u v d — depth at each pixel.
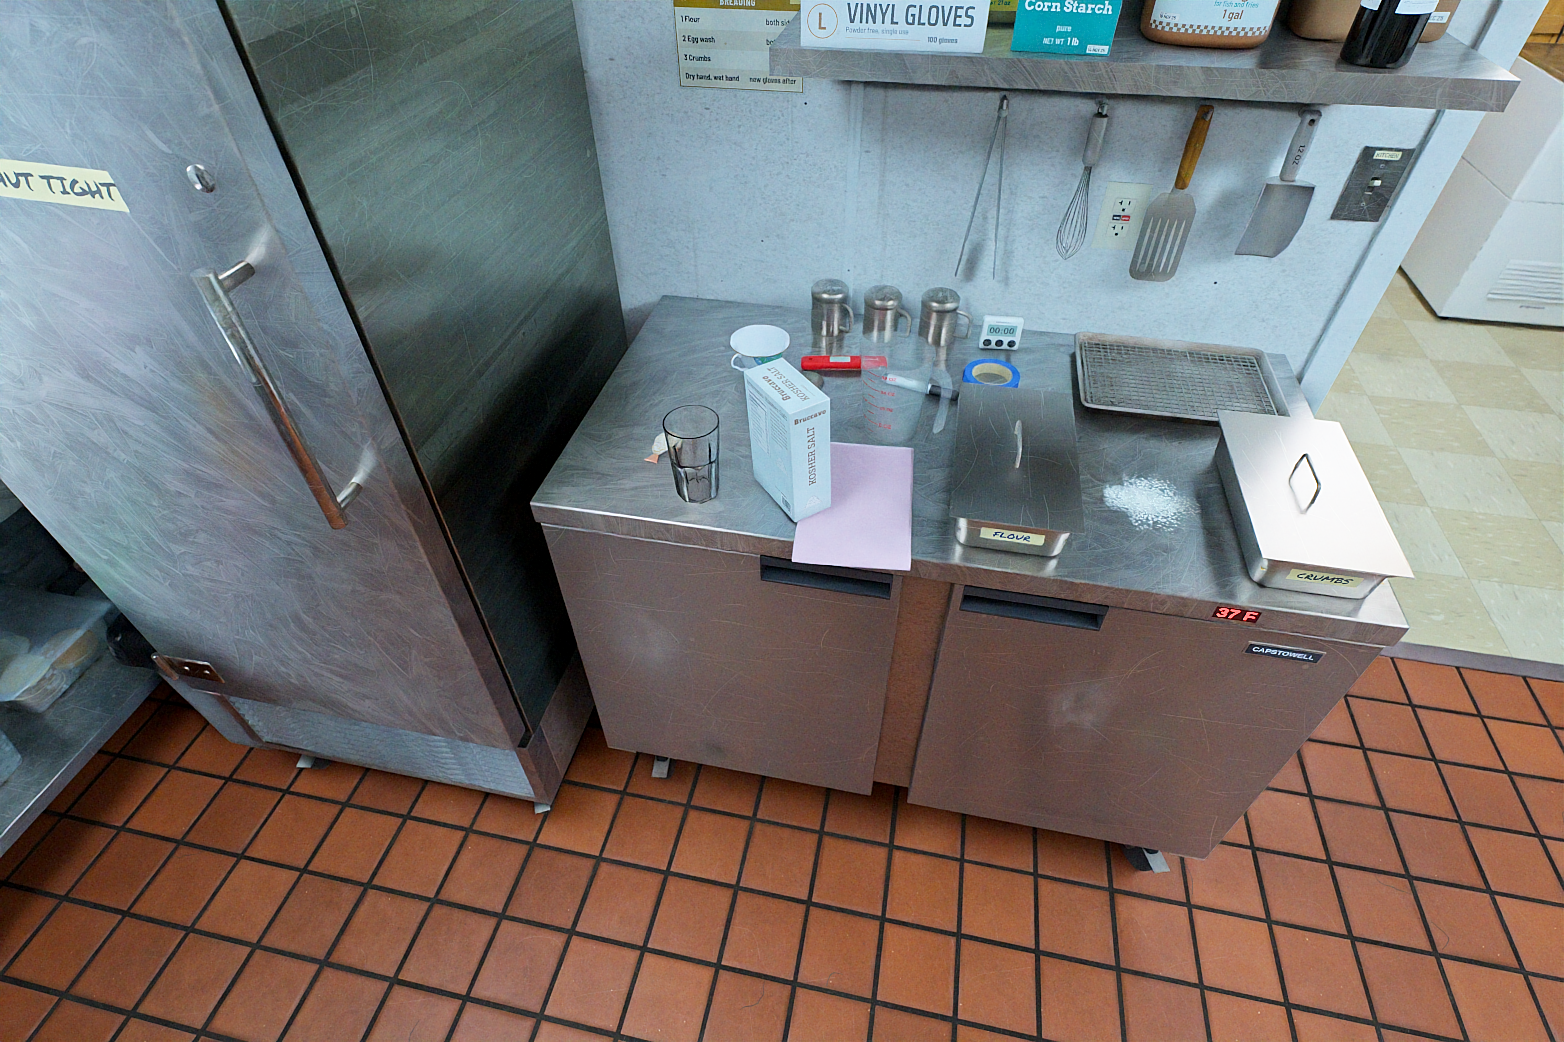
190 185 0.765
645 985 1.530
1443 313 3.229
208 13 0.682
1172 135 1.279
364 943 1.590
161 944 1.592
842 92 1.336
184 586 1.298
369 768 1.867
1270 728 1.203
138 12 0.660
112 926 1.618
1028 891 1.649
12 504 1.443
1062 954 1.563
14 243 0.863
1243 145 1.268
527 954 1.572
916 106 1.327
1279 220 1.301
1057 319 1.531
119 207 0.800
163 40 0.672
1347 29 1.046
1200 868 1.680
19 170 0.794
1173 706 1.215
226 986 1.536
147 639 1.460
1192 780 1.335
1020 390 1.271
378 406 0.965
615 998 1.515
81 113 0.736
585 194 1.428
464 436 1.151
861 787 1.581
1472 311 3.201
